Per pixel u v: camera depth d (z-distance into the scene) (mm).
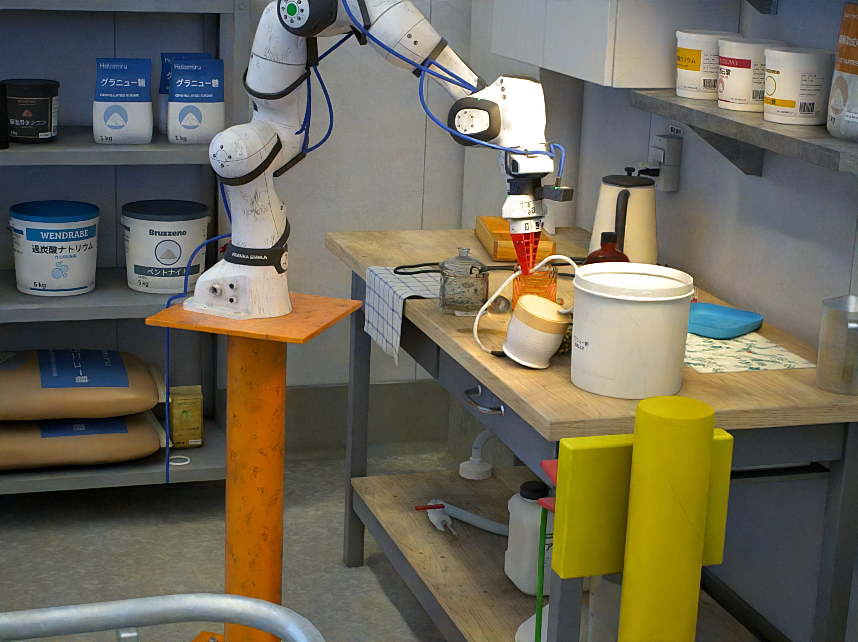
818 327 3219
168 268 4366
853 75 2737
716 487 1670
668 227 3846
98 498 4628
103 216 4663
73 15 4495
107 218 4668
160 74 4609
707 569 3717
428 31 2982
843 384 2861
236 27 4149
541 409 2706
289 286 4889
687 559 1587
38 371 4346
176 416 4546
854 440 2910
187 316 3235
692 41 3264
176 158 4190
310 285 4909
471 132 2908
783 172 3327
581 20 3523
